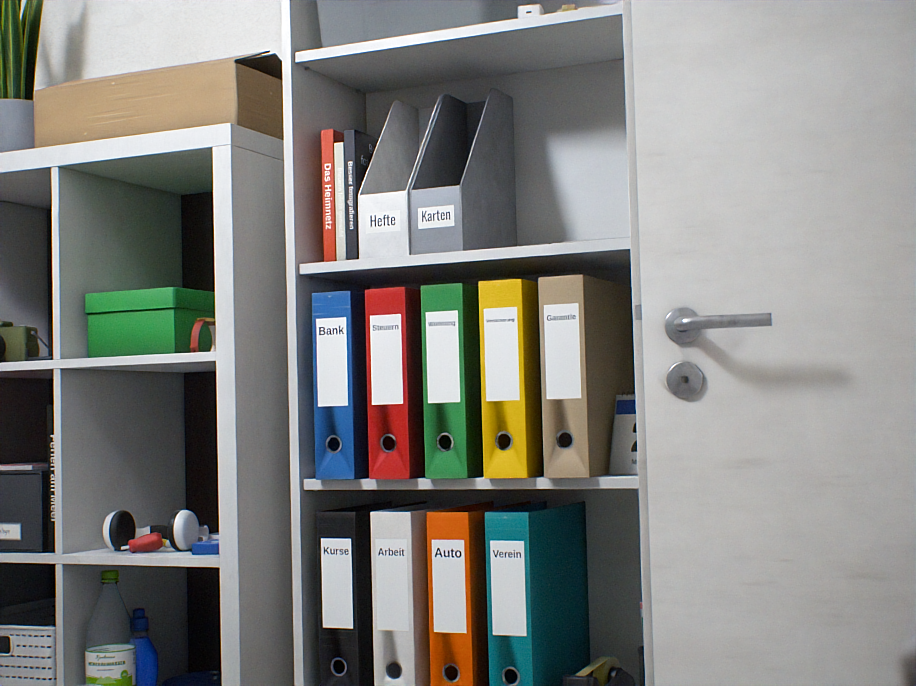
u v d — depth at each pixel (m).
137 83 2.511
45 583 2.946
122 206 2.682
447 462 2.264
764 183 1.975
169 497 2.776
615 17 2.209
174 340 2.440
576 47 2.382
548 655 2.257
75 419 2.526
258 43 2.810
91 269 2.587
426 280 2.577
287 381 2.494
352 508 2.475
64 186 2.528
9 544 2.549
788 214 1.966
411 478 2.298
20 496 2.543
